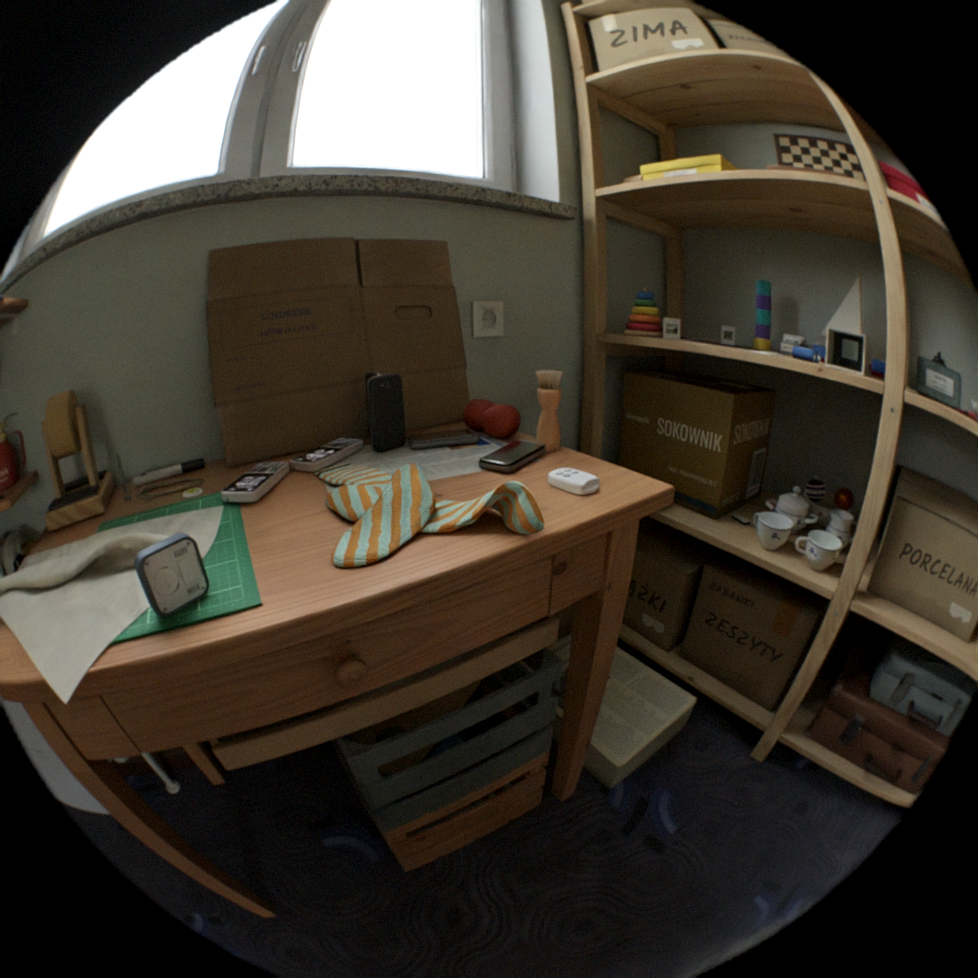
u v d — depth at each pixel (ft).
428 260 2.575
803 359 2.232
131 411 1.882
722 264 3.467
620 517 1.559
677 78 2.034
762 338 3.103
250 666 1.050
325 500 1.517
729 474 3.002
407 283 2.517
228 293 1.941
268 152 2.115
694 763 2.769
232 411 2.037
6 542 1.217
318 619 1.001
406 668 1.374
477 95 2.869
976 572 1.133
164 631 0.856
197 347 2.019
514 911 1.759
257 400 2.107
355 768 1.495
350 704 1.571
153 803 2.010
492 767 2.035
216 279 1.888
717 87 1.957
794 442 3.348
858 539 1.894
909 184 0.734
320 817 2.400
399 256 2.461
